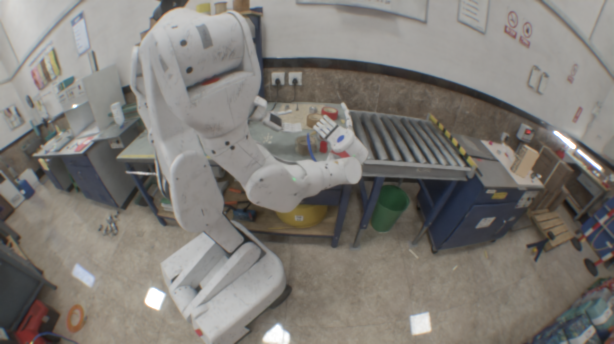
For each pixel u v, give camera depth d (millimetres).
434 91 1286
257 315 793
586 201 983
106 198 1295
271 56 1256
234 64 264
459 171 904
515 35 759
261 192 366
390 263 1248
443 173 922
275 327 923
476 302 875
